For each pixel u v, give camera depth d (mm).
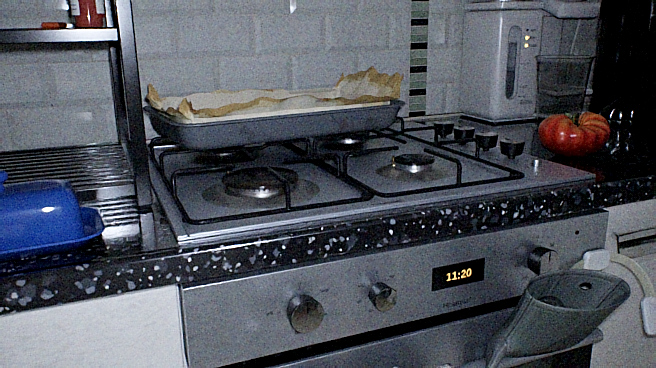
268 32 1159
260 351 652
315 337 676
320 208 703
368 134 1058
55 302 550
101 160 848
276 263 632
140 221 675
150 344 619
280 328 654
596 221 813
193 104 1019
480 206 725
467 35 1300
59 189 592
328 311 674
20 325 562
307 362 681
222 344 631
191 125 797
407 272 705
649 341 965
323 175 854
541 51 1347
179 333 629
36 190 584
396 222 680
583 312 632
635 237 847
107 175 763
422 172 831
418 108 1341
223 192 745
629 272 900
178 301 645
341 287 673
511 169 835
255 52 1164
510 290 781
